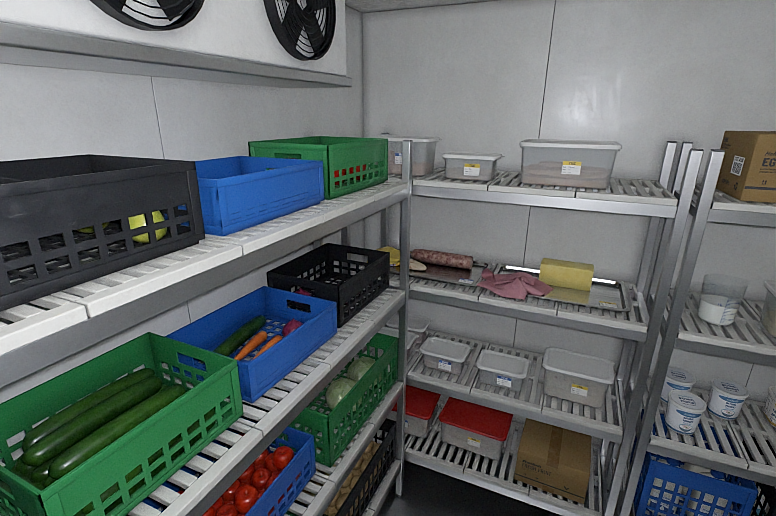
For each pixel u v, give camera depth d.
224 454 0.902
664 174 1.659
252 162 1.272
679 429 1.590
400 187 1.532
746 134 1.323
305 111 1.700
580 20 1.658
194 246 0.814
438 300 1.771
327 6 1.211
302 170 1.096
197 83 1.214
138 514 0.766
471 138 1.963
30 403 0.853
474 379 1.916
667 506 1.723
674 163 1.670
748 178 1.279
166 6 0.749
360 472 1.867
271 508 1.188
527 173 1.668
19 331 0.500
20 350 0.506
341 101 1.938
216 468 0.866
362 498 1.728
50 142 0.898
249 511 1.095
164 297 0.681
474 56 1.855
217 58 0.888
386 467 1.949
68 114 0.922
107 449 0.705
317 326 1.275
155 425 0.788
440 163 2.059
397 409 1.956
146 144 1.097
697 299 1.684
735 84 1.525
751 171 1.272
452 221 2.121
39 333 0.519
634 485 1.650
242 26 0.951
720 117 1.570
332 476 1.397
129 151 1.058
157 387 0.976
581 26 1.663
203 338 1.254
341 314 1.412
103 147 0.999
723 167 1.473
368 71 2.072
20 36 0.579
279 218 1.034
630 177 1.746
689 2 1.511
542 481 1.872
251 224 0.955
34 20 0.599
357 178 1.527
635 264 1.834
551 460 1.827
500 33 1.787
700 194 1.293
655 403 1.524
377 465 1.835
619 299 1.670
